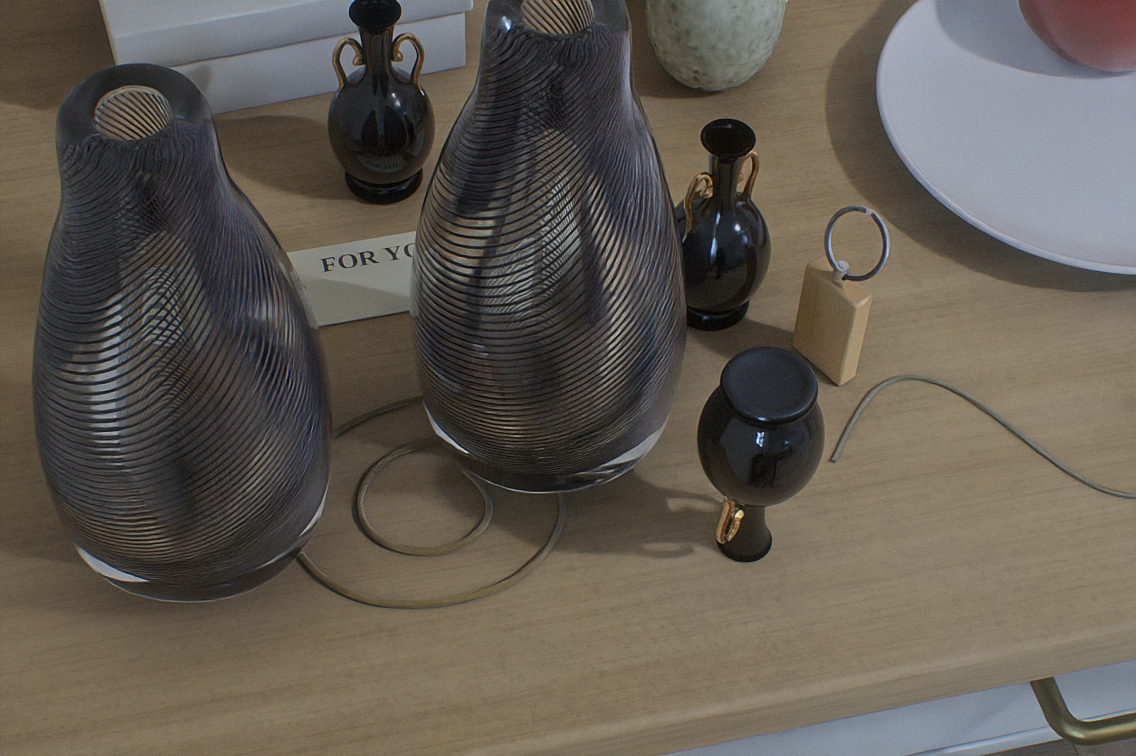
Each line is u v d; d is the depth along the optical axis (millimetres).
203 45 911
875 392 853
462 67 972
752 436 731
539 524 809
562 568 796
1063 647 785
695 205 838
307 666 766
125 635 772
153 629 774
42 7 990
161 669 763
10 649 767
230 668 764
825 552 804
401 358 860
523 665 769
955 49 978
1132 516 819
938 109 953
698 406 848
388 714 754
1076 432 845
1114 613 790
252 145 936
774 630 781
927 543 808
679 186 927
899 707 857
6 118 942
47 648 767
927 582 797
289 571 792
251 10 906
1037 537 812
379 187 908
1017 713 887
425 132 888
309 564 791
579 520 811
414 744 747
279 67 937
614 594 789
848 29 996
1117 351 873
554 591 789
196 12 904
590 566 797
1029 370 865
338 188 920
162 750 742
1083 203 917
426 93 893
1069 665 797
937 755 899
